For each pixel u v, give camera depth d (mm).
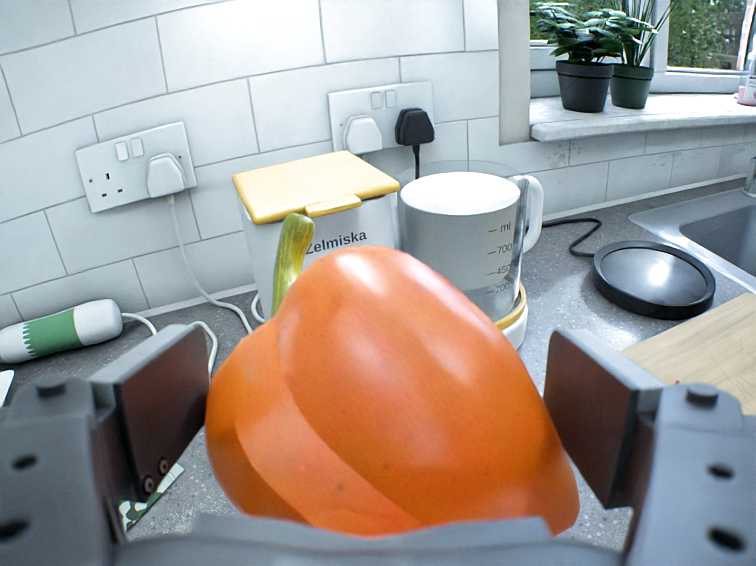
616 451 66
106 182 522
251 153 584
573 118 747
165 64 493
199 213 595
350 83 586
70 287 569
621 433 65
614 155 794
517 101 690
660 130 808
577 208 818
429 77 617
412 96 613
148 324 584
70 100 466
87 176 509
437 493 73
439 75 620
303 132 595
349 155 442
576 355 85
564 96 801
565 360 91
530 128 720
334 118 592
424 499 73
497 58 635
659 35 953
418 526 72
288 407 81
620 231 743
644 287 565
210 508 358
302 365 83
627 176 829
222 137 561
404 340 82
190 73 510
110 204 536
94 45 448
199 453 412
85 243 552
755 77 912
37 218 511
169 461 78
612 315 548
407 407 77
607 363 75
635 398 64
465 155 692
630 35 699
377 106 601
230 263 643
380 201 369
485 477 73
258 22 509
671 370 428
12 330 516
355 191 355
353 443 77
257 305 631
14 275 527
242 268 652
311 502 74
